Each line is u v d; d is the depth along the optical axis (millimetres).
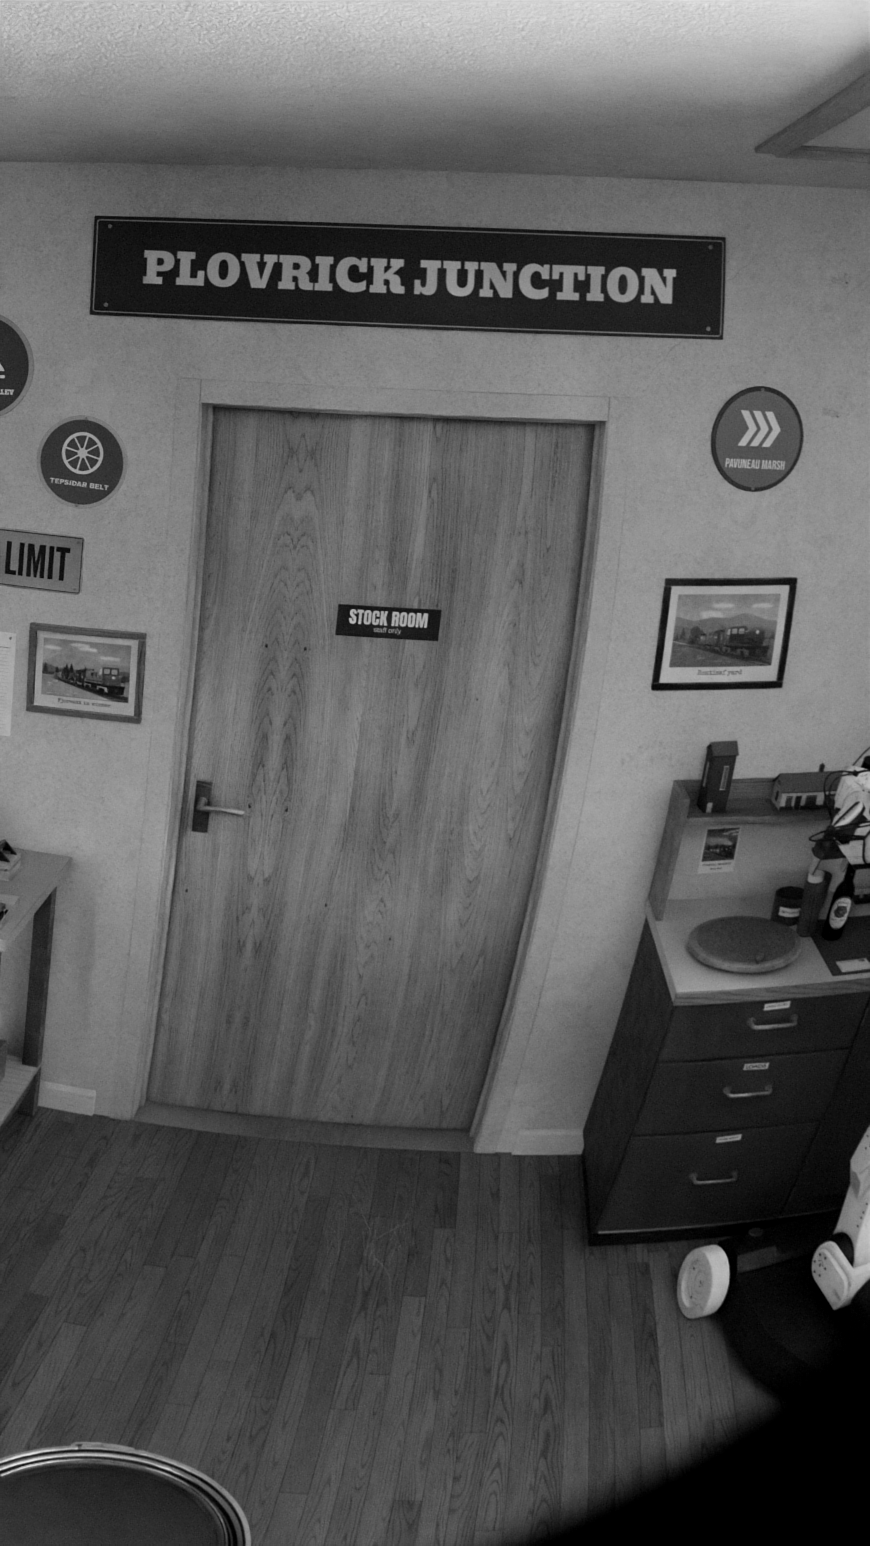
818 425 2552
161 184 3120
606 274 2748
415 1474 1389
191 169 3098
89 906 3045
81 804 3075
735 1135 1957
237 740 3067
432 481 2962
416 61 1790
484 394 2828
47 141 2858
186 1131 2882
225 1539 899
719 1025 2023
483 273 2846
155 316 3094
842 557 2501
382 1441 1517
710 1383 1420
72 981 3042
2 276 3235
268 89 2095
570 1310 1843
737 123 1976
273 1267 2215
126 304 3119
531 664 2843
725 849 2501
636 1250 2015
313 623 3030
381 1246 2253
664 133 2150
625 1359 1604
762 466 2589
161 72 2019
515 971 2738
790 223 2607
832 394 2544
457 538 2931
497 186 2856
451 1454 1431
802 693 2503
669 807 2563
